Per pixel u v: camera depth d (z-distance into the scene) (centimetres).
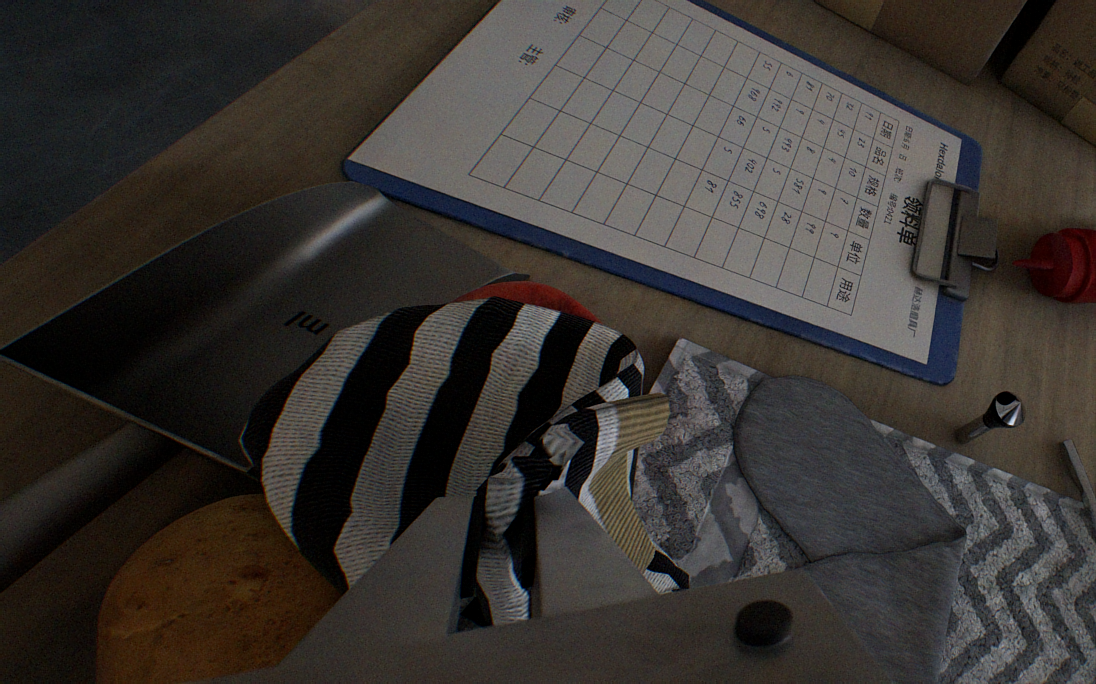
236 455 21.4
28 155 77.5
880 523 30.7
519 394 20.1
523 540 12.0
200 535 16.2
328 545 15.9
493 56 32.4
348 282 25.2
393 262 26.2
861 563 29.1
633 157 33.6
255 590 15.5
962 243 41.5
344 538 16.0
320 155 26.8
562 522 12.5
